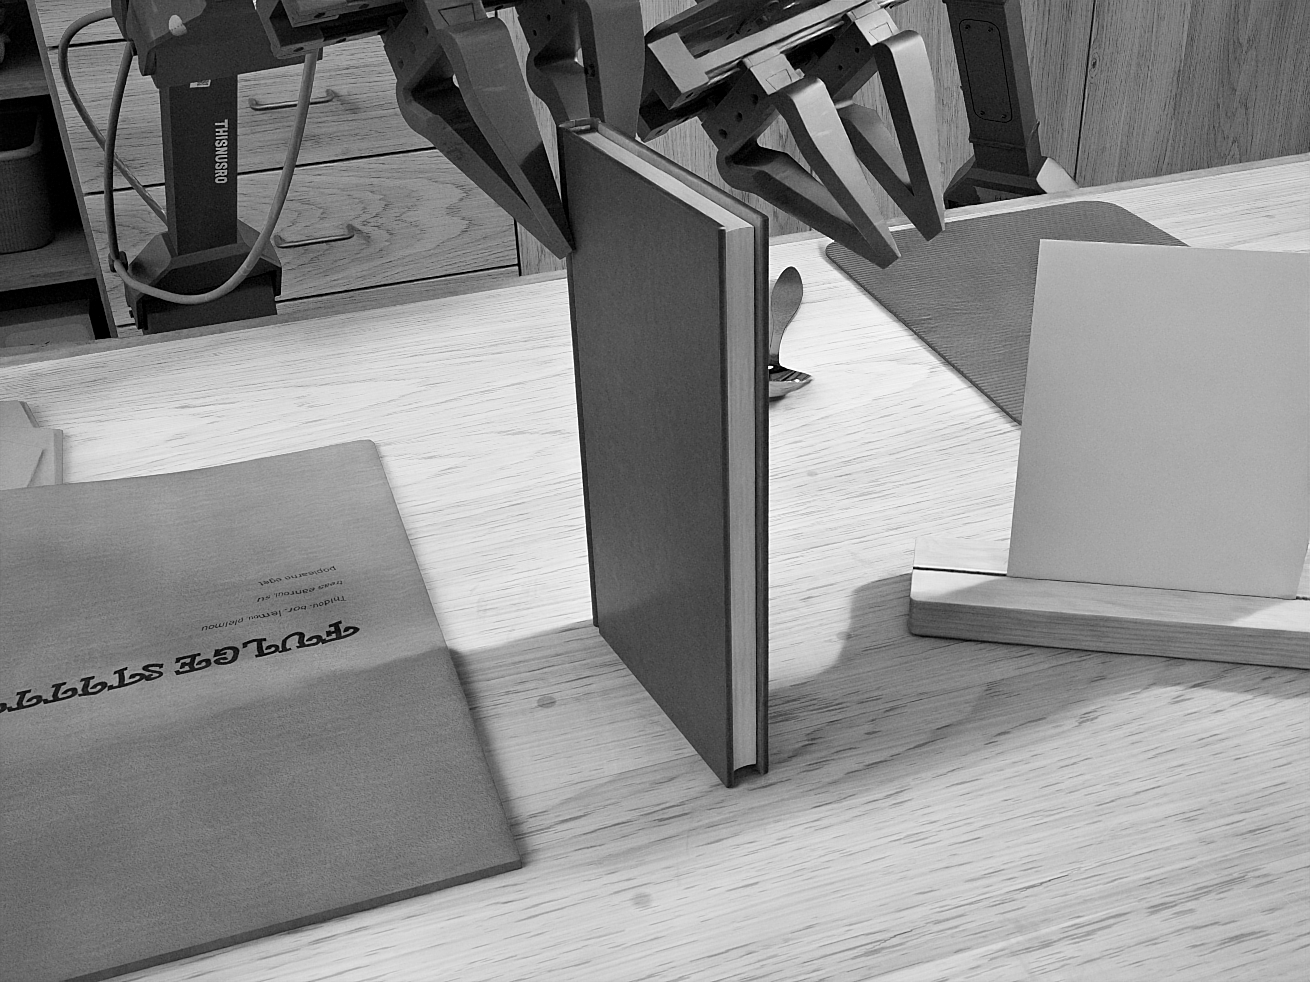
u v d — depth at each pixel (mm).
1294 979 418
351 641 567
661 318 440
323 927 449
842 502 649
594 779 501
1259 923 436
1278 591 545
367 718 527
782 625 572
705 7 529
